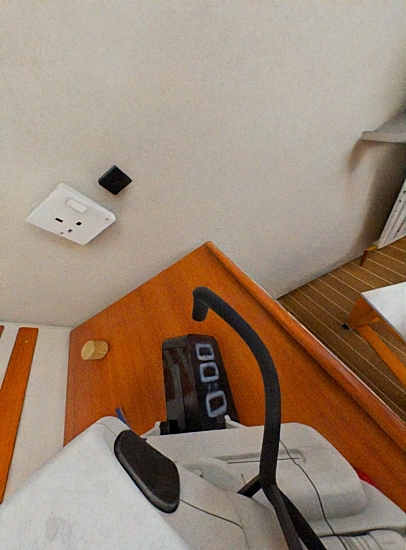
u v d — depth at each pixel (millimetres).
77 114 218
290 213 483
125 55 196
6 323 461
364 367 707
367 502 100
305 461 121
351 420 189
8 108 199
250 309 301
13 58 176
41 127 217
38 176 253
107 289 490
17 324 477
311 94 280
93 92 209
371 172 458
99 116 226
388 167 464
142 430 296
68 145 238
